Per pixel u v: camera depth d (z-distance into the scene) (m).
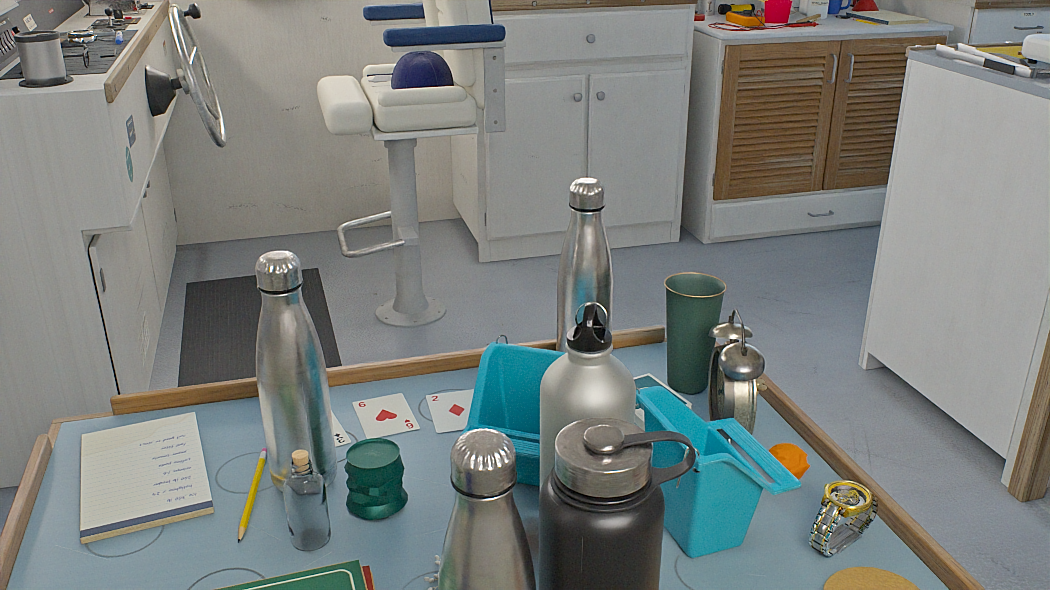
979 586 0.806
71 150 1.902
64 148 1.897
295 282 0.878
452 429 1.079
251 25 3.340
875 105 3.523
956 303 2.263
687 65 3.318
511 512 0.605
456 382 1.181
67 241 1.974
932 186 2.300
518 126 3.223
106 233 2.151
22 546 0.890
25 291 1.992
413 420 1.097
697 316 1.096
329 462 0.960
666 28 3.222
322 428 0.938
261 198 3.605
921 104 2.303
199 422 1.095
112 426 1.086
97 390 2.127
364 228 3.751
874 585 0.832
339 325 2.947
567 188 3.369
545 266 3.384
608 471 0.614
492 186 3.287
